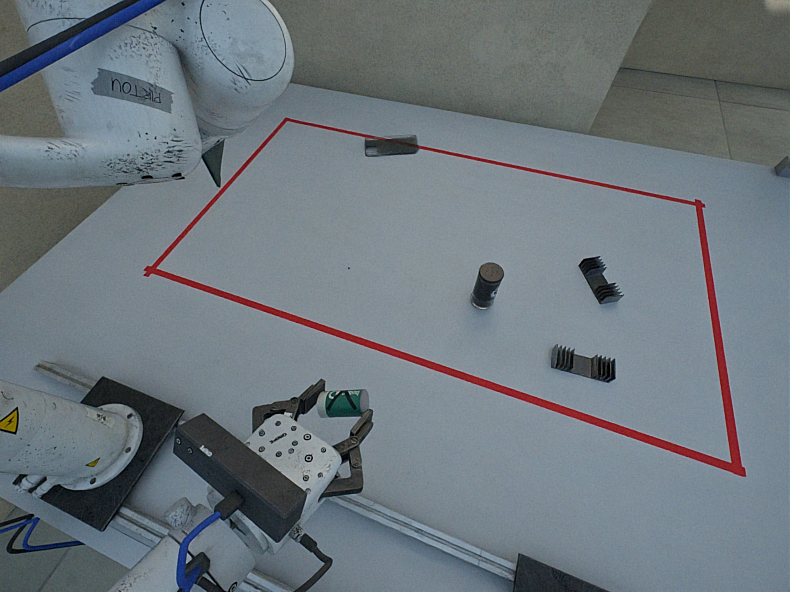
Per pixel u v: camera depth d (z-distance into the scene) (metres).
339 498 0.501
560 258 0.747
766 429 0.555
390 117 1.049
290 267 0.752
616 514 0.499
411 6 0.925
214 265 0.761
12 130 0.959
